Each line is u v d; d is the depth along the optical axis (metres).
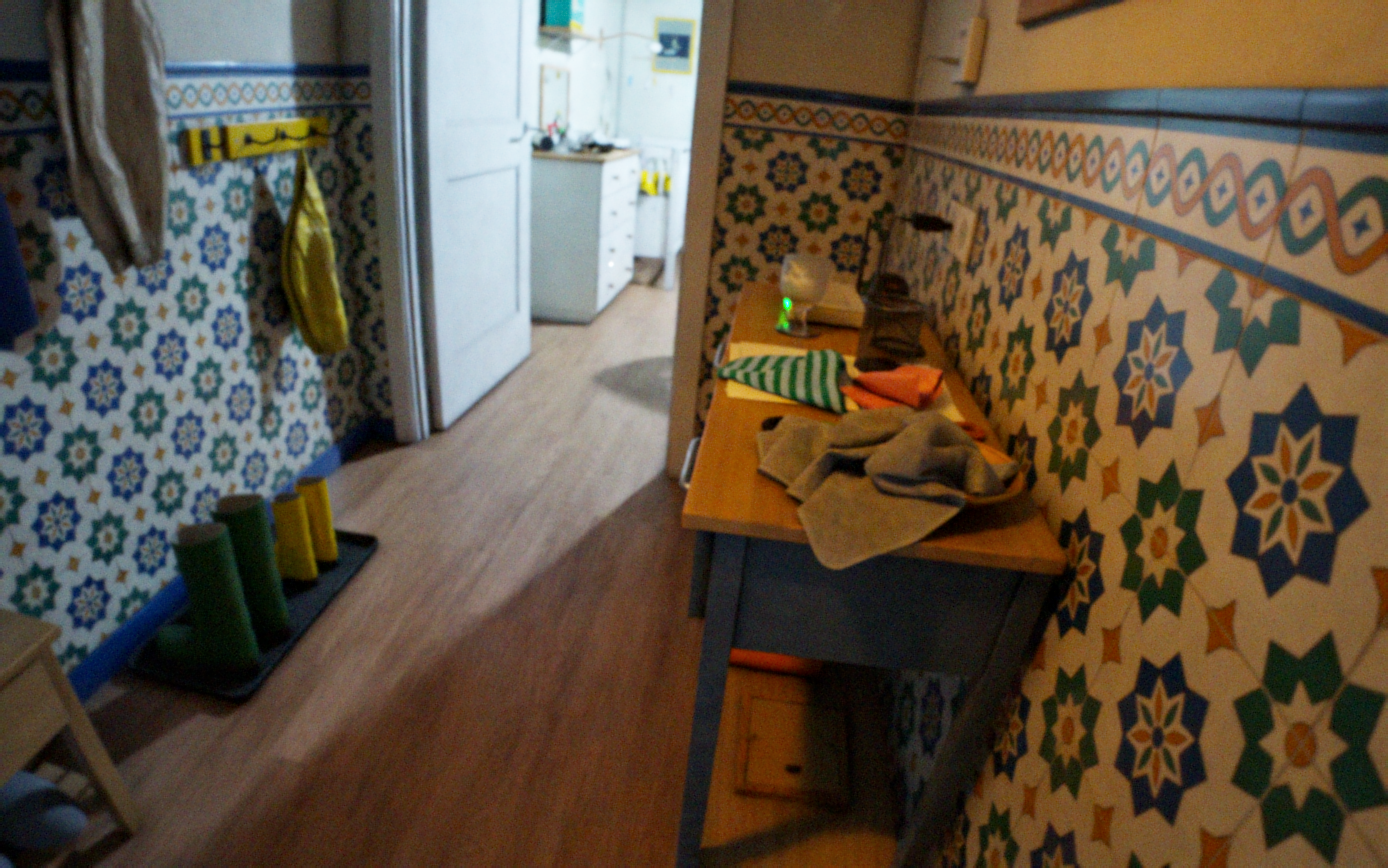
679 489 2.274
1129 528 0.537
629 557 1.924
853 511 0.640
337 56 1.824
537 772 1.282
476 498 2.117
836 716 1.169
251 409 1.745
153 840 1.024
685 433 2.255
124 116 1.072
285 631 1.484
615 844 1.164
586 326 3.697
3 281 0.863
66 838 0.881
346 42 1.818
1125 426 0.563
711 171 1.887
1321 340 0.338
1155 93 0.528
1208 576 0.424
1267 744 0.339
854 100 1.766
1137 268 0.563
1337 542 0.313
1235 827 0.349
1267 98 0.380
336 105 1.874
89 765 0.932
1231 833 0.351
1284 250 0.373
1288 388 0.365
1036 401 0.768
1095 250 0.648
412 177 2.067
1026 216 0.850
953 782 0.766
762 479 0.694
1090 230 0.662
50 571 1.159
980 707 0.710
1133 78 0.578
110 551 1.313
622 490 2.237
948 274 1.222
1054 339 0.733
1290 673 0.332
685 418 2.232
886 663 0.703
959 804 0.811
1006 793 0.685
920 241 1.488
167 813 1.075
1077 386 0.665
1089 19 0.674
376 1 1.750
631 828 1.196
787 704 1.183
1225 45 0.432
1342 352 0.321
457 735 1.337
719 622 0.693
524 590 1.758
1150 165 0.546
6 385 1.027
